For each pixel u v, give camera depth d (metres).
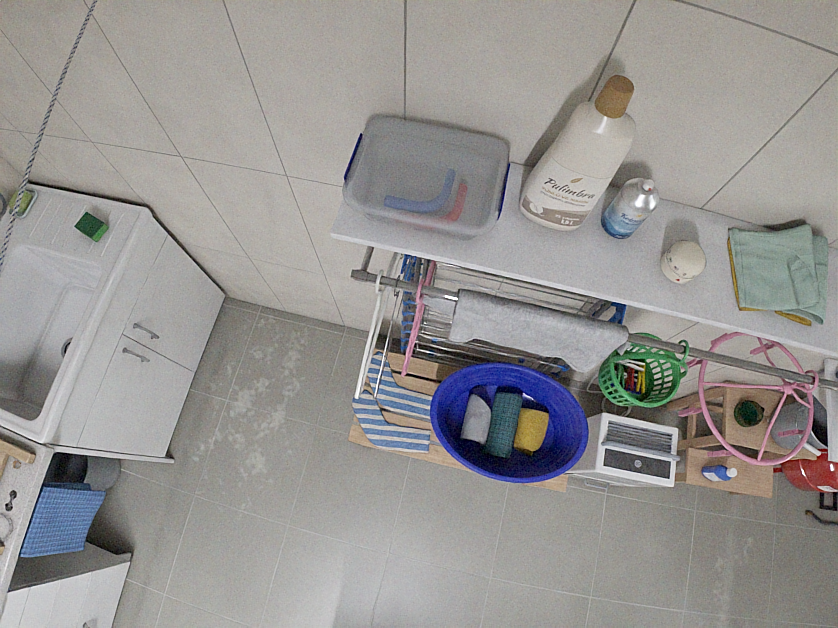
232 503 1.924
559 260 0.799
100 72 0.877
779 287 0.765
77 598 1.390
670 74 0.608
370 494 1.955
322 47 0.721
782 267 0.774
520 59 0.658
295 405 2.090
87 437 1.368
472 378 1.595
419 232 0.814
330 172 1.057
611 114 0.565
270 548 1.861
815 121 0.592
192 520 1.890
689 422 1.882
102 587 1.539
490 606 1.792
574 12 0.565
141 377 1.621
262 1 0.655
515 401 1.594
